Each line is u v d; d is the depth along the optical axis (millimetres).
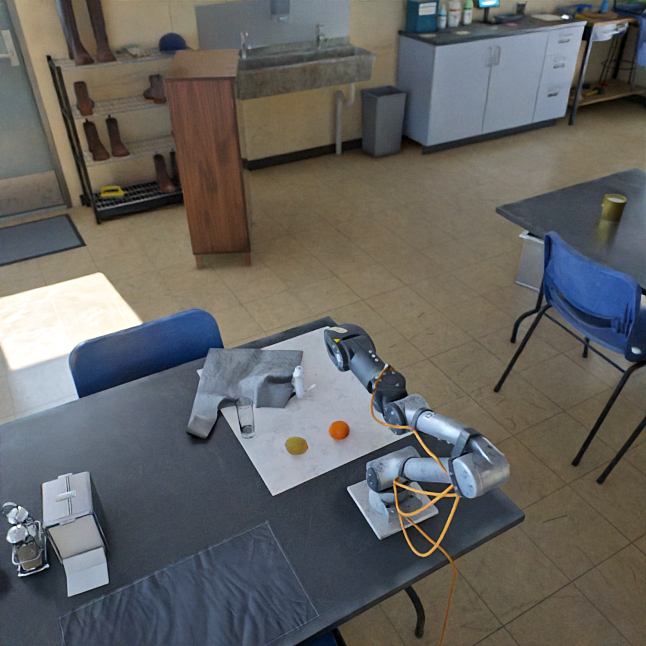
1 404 2726
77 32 3654
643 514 2252
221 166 3296
